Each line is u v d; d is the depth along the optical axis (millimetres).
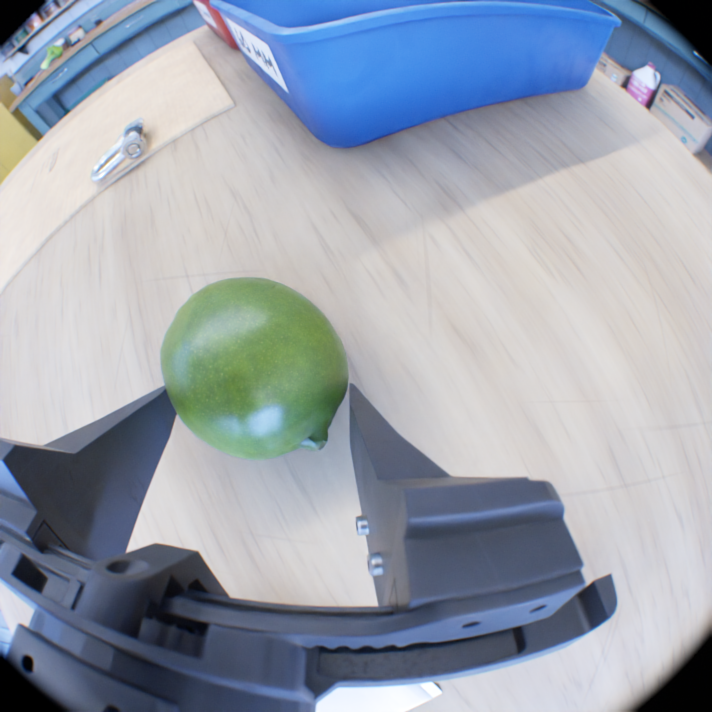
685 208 145
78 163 248
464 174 170
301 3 205
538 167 166
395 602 51
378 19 98
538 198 160
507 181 166
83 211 219
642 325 132
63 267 203
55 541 56
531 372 136
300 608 52
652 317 132
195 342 93
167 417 117
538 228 155
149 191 206
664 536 100
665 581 90
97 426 86
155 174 211
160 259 183
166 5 1036
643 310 134
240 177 192
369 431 90
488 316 146
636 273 140
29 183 275
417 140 182
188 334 95
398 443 84
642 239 144
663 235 143
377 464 76
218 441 98
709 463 103
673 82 817
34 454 56
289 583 124
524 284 147
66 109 1448
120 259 190
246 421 93
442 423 136
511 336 142
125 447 92
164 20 1377
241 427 93
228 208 186
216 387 91
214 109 222
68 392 168
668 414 117
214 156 204
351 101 145
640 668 72
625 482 114
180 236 185
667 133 167
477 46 129
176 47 322
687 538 94
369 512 84
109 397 162
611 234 148
